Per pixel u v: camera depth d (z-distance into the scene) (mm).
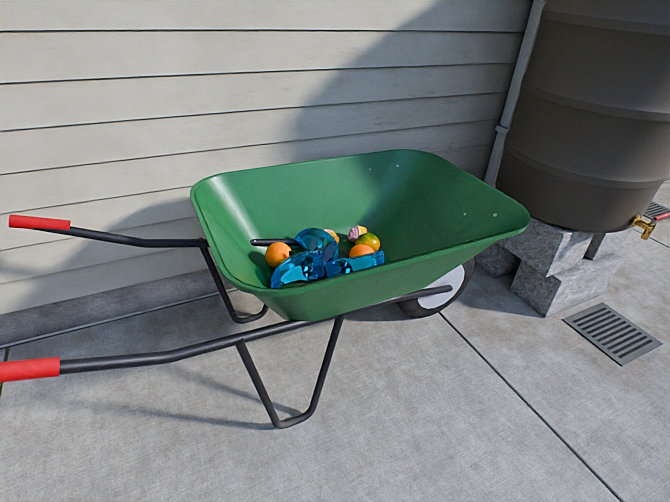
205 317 1525
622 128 1217
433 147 1725
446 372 1378
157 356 820
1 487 997
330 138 1487
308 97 1361
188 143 1266
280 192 1315
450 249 964
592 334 1562
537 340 1526
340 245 1379
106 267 1366
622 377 1401
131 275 1419
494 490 1065
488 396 1307
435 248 1267
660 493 1079
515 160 1496
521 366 1418
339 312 1052
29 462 1051
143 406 1206
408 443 1160
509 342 1509
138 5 1028
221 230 1127
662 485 1097
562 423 1240
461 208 1283
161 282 1508
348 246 1377
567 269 1575
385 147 1615
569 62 1230
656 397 1339
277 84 1294
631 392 1350
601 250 1629
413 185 1446
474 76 1625
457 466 1113
